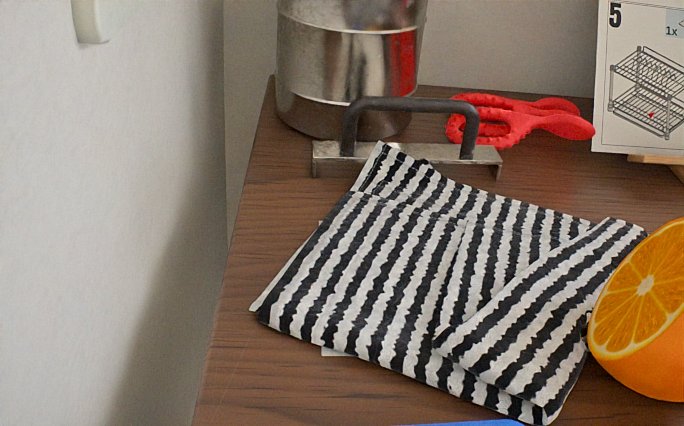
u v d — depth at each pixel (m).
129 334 0.346
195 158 0.529
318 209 0.447
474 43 0.674
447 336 0.314
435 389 0.314
